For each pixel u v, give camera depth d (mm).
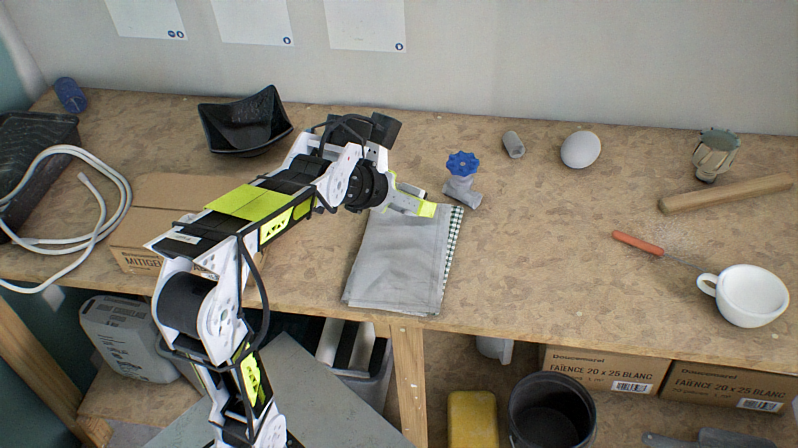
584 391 1409
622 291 1015
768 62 1146
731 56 1149
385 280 1037
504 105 1307
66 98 1354
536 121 1296
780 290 941
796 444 1452
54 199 1216
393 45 1250
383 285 1031
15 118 1305
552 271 1047
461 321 993
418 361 1140
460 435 1440
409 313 1004
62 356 1624
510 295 1020
